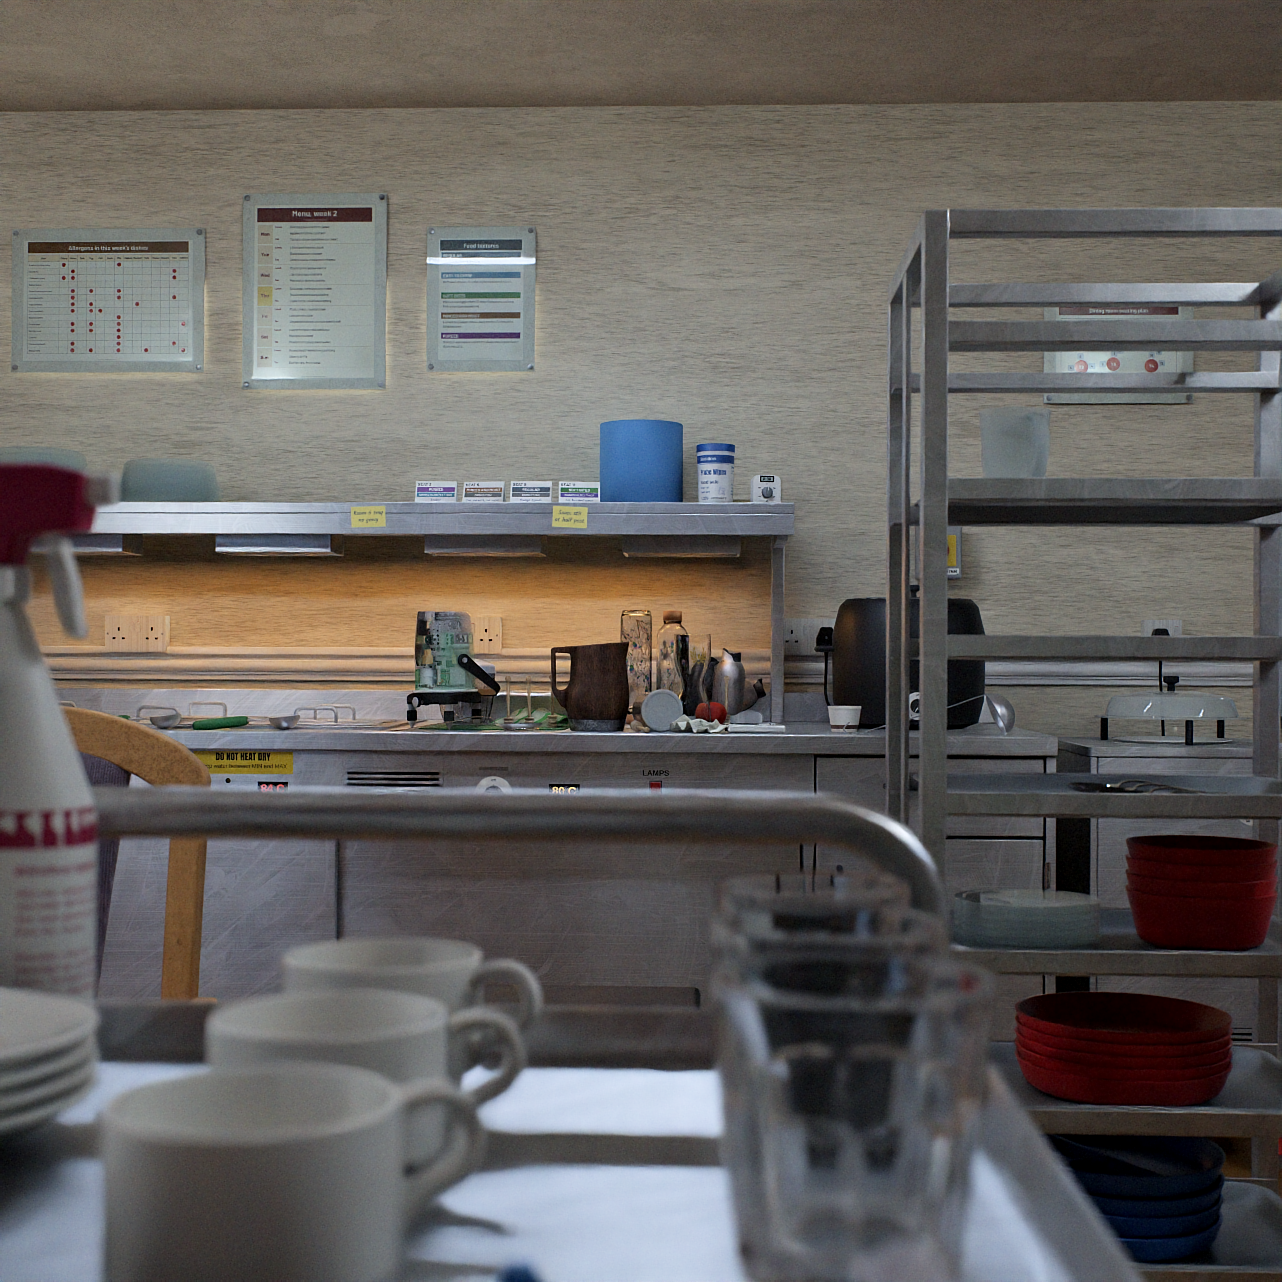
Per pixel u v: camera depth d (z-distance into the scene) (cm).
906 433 193.6
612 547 416.9
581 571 417.2
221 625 420.9
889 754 211.1
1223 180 411.1
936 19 359.9
